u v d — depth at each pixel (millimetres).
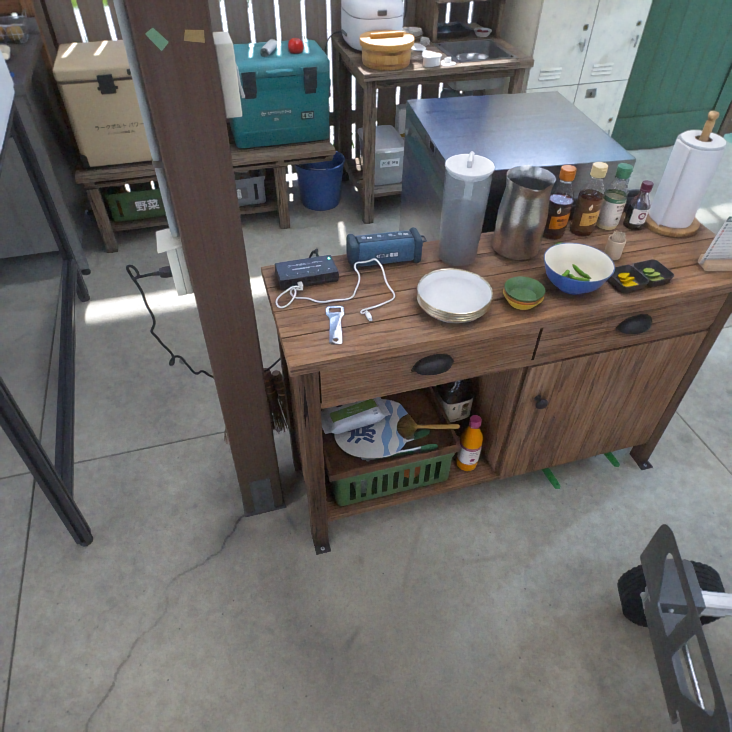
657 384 1693
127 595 1646
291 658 1532
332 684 1489
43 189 2225
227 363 1391
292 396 1646
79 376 2259
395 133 3063
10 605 1622
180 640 1561
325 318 1306
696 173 1464
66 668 1507
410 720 1433
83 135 2519
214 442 2039
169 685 1482
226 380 1426
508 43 2894
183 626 1587
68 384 1924
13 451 1999
